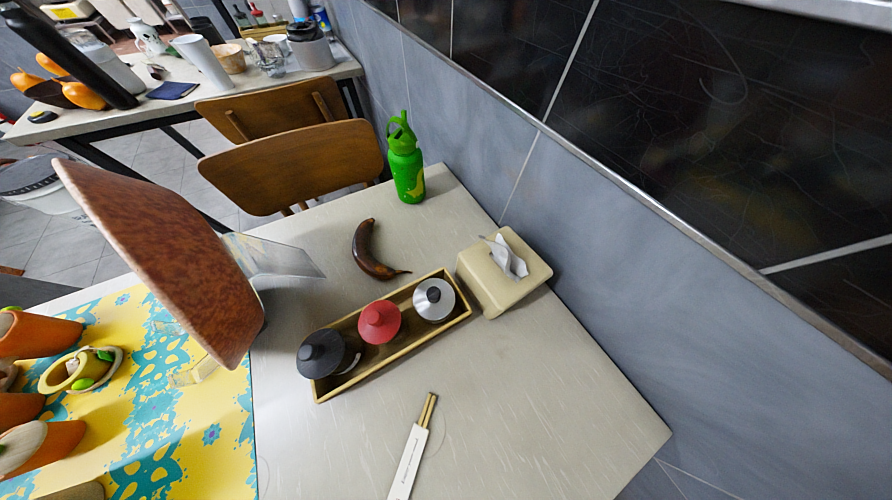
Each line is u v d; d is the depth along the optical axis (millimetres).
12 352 277
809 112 113
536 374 309
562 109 228
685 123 154
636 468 258
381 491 246
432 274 336
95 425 275
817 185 120
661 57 151
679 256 192
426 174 535
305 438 270
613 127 194
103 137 724
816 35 104
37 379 301
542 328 342
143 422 277
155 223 175
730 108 134
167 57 928
